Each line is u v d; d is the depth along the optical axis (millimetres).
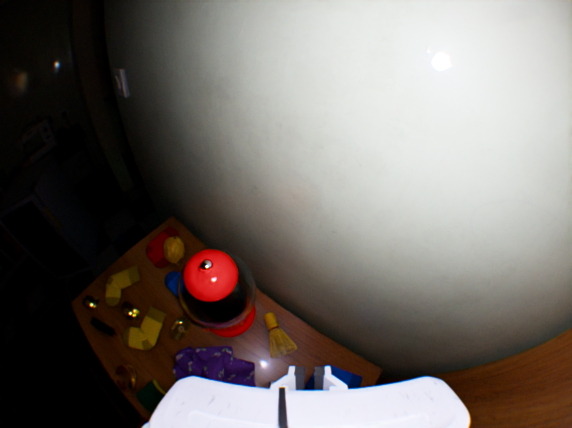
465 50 85
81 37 631
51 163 791
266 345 455
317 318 491
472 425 127
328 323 473
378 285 281
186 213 611
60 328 793
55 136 1027
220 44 191
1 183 585
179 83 272
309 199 263
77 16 479
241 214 391
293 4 127
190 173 427
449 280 200
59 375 555
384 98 144
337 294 362
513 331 163
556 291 102
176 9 180
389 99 142
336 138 192
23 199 541
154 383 319
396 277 251
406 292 255
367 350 453
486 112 100
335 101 170
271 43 163
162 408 79
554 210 88
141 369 343
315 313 477
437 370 330
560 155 69
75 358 715
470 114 109
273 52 169
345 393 110
